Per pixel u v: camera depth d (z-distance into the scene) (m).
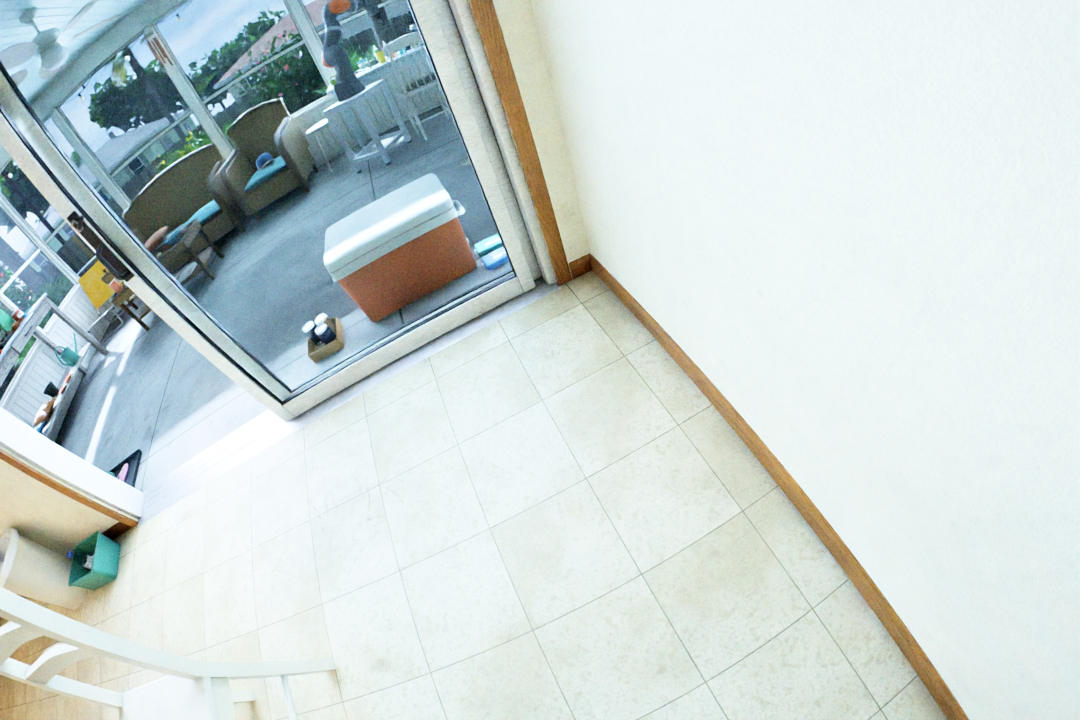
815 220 0.501
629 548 0.966
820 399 0.678
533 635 0.881
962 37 0.195
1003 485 0.339
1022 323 0.267
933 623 0.524
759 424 0.952
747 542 0.899
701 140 0.638
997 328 0.299
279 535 1.195
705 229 0.781
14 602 0.249
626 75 0.716
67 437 2.131
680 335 1.166
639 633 0.834
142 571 1.199
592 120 0.960
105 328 3.255
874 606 0.697
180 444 1.624
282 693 0.855
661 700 0.728
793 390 0.752
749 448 1.038
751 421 0.987
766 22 0.378
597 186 1.167
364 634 0.947
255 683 0.878
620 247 1.256
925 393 0.434
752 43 0.418
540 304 1.564
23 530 1.003
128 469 1.625
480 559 1.029
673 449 1.098
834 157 0.414
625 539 0.982
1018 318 0.270
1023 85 0.170
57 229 2.519
